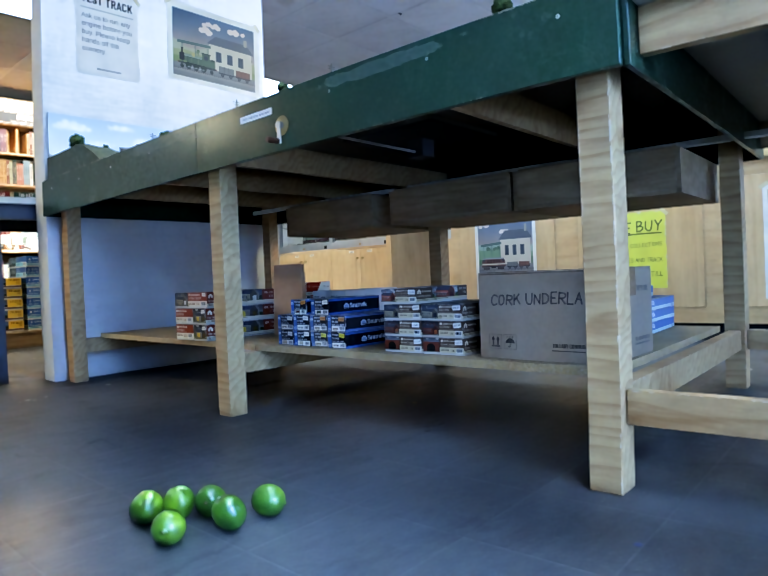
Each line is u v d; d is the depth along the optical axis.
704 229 2.978
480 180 2.023
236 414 1.773
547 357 1.260
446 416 1.665
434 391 2.031
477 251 3.849
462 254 3.925
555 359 1.248
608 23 0.944
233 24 3.270
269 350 1.820
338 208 2.467
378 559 0.832
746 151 1.872
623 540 0.850
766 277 2.798
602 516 0.939
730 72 1.316
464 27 1.120
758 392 1.758
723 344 1.633
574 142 1.725
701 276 2.989
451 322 1.423
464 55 1.123
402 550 0.856
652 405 0.996
